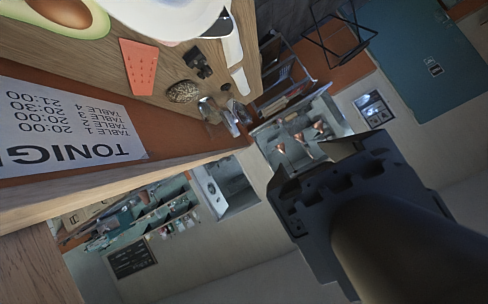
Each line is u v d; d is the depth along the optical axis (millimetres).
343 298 1164
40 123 174
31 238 178
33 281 163
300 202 79
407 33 1548
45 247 184
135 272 2502
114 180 211
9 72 172
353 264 53
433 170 1574
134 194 1759
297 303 1313
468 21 1468
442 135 1548
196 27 66
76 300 180
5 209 118
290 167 5367
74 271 2334
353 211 65
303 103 1895
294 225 96
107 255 2638
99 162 213
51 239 192
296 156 5685
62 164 173
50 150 170
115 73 269
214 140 767
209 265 2210
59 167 169
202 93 507
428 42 1509
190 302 2027
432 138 1569
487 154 1465
